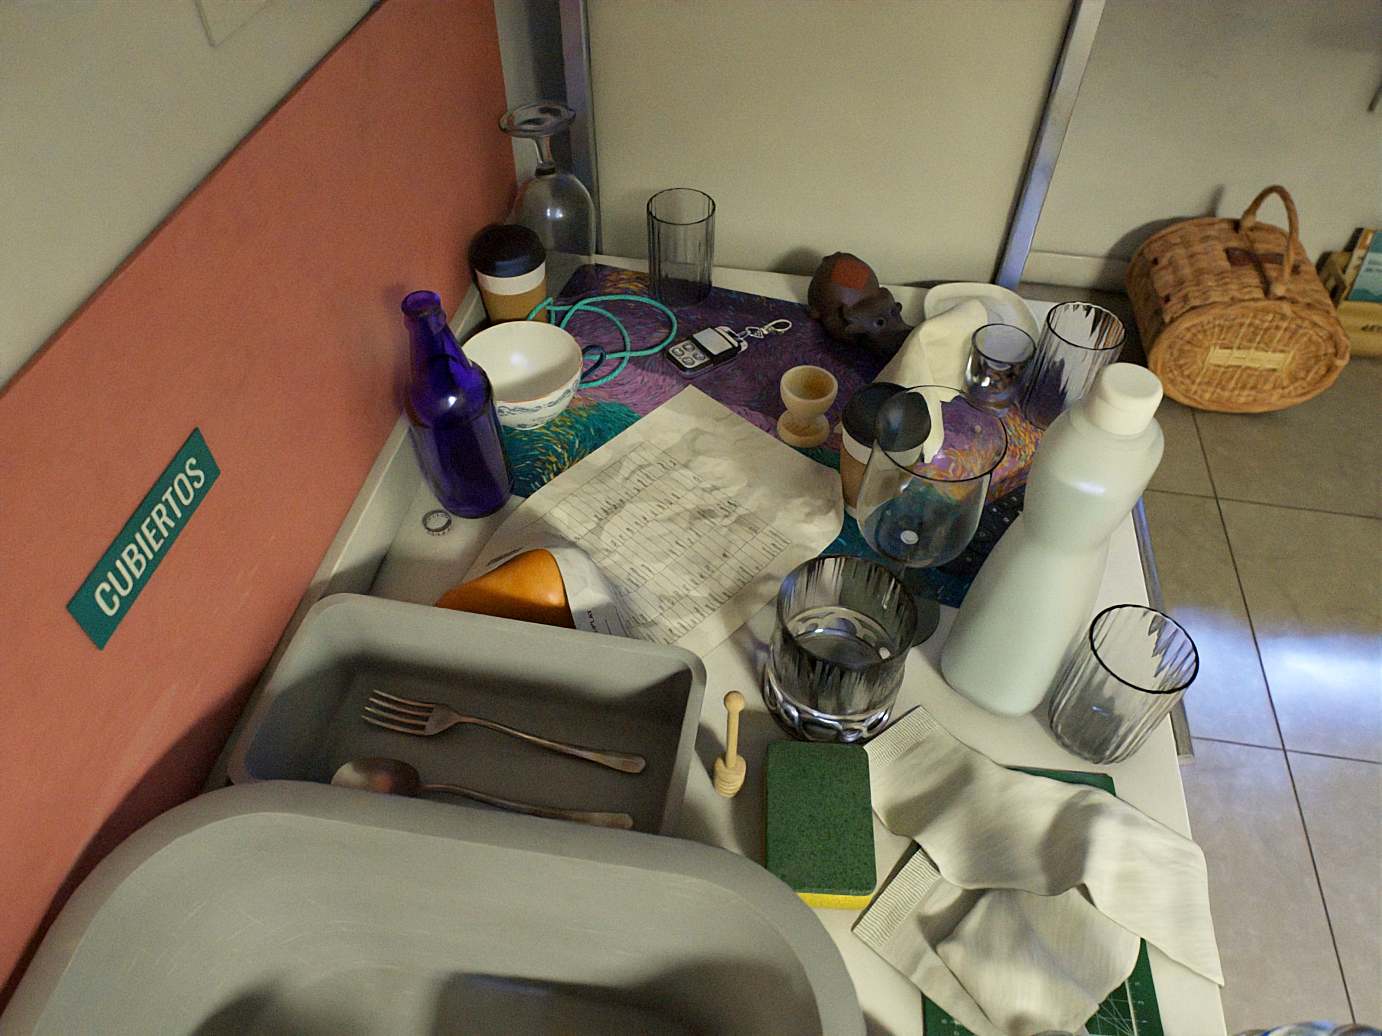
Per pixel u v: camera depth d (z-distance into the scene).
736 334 0.919
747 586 0.730
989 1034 0.518
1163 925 0.557
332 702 0.641
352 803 0.455
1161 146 2.231
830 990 0.402
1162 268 2.179
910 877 0.579
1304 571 1.893
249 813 0.451
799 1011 0.416
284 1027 0.520
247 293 0.535
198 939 0.472
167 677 0.508
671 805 0.530
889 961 0.549
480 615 0.614
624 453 0.822
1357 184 2.215
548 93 1.063
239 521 0.557
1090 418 0.496
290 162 0.561
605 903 0.460
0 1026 0.387
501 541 0.743
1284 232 2.196
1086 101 2.185
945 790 0.611
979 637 0.612
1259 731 1.654
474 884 0.467
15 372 0.389
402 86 0.692
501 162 0.923
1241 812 1.555
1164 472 2.073
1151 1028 0.524
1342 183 2.219
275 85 0.545
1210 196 2.299
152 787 0.506
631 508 0.780
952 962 0.532
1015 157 0.905
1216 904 1.455
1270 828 1.536
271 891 0.487
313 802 0.455
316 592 0.650
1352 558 1.916
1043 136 0.870
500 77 0.889
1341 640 1.783
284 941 0.512
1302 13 1.973
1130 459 0.491
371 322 0.694
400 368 0.755
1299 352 2.065
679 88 0.910
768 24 0.852
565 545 0.675
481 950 0.514
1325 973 1.387
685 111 0.926
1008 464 0.818
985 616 0.599
